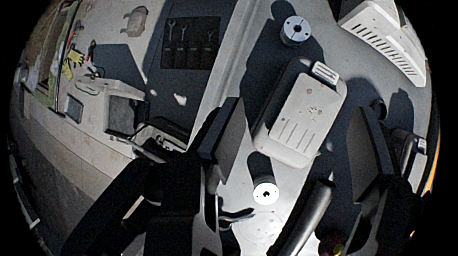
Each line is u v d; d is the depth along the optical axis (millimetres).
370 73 186
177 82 1041
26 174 1845
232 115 73
